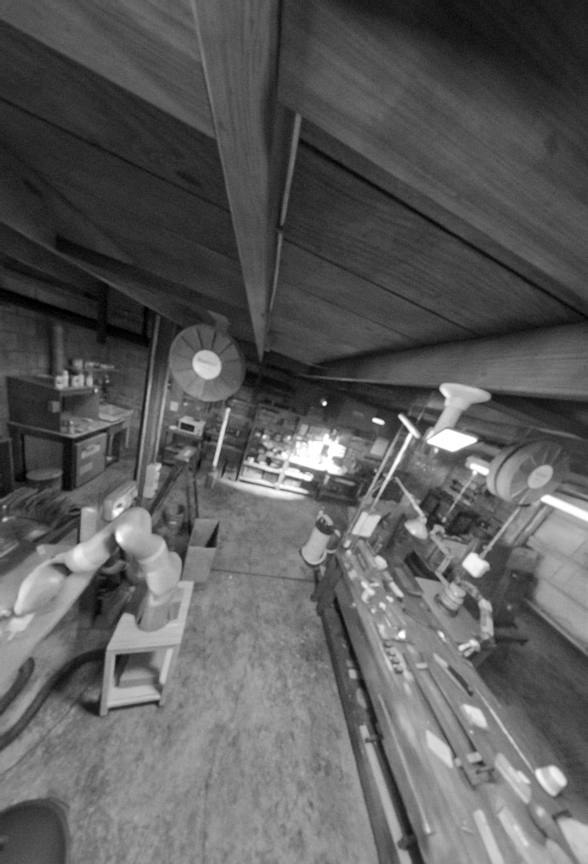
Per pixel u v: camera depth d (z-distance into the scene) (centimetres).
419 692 118.5
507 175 10.4
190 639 172.4
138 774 112.7
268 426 441.0
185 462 236.8
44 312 141.8
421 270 37.2
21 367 236.4
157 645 113.7
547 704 212.2
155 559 105.4
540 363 40.1
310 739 142.8
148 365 134.6
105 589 153.4
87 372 272.3
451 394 54.7
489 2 7.9
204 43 9.1
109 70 11.6
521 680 227.1
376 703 135.4
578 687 240.1
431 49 8.1
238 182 15.6
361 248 36.8
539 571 351.1
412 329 61.7
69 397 287.6
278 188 19.2
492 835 81.7
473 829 81.6
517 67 8.6
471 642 144.8
